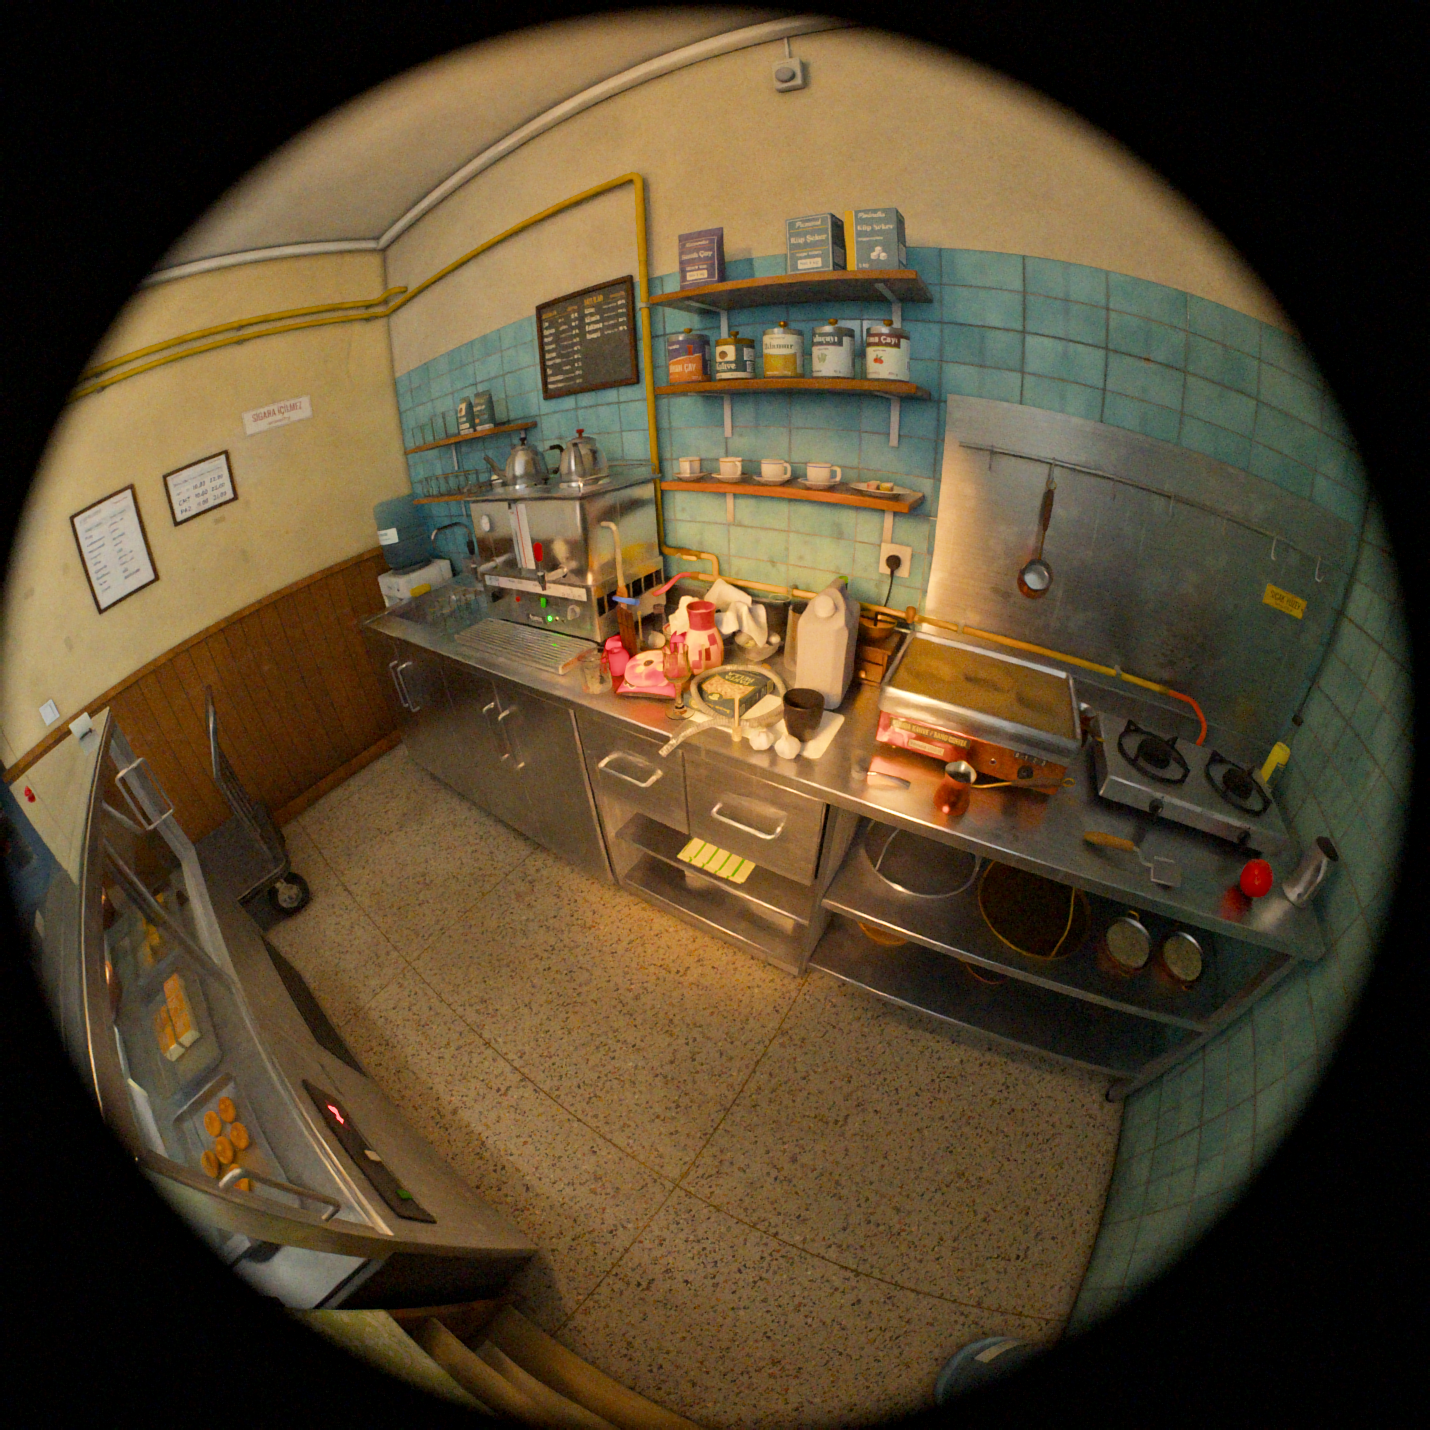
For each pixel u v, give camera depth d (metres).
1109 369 0.691
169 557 1.279
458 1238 0.519
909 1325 0.568
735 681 1.194
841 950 1.367
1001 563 1.086
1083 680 1.078
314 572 1.960
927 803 0.878
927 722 0.917
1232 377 0.503
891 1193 0.897
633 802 1.328
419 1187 0.617
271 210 0.739
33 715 0.792
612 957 1.592
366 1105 0.808
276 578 1.791
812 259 0.811
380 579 2.226
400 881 1.843
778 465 1.108
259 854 1.545
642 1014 1.417
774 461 1.101
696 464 1.231
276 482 1.626
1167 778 0.742
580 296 1.247
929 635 1.124
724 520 1.467
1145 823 0.763
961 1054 1.204
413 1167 0.695
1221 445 0.605
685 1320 0.650
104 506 0.916
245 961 0.803
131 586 1.145
